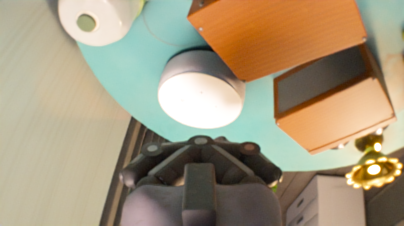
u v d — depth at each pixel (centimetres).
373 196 219.7
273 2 19.2
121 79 38.2
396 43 26.0
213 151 19.1
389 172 35.8
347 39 20.3
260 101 37.7
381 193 206.4
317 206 178.6
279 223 14.8
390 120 26.5
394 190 186.1
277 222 14.7
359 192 180.2
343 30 19.7
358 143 38.8
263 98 37.1
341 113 27.2
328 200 178.4
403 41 25.5
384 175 36.8
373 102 25.1
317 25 19.9
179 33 30.8
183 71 29.8
